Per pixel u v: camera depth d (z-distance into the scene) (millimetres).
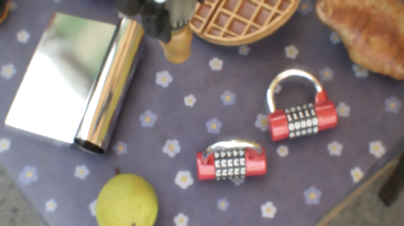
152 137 926
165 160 914
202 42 970
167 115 935
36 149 925
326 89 940
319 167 904
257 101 938
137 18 986
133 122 933
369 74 946
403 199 1671
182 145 920
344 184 897
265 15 928
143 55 966
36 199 903
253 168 879
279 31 972
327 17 913
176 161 913
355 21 910
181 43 784
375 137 916
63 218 893
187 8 738
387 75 944
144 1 684
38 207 900
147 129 930
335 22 911
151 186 857
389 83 940
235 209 889
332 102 902
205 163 875
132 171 911
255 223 883
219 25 946
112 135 928
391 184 1580
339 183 896
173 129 928
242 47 965
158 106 940
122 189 831
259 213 887
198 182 903
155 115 936
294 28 972
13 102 949
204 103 939
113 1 996
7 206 1697
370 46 910
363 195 1678
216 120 931
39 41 978
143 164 913
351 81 943
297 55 959
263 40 968
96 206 845
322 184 897
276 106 935
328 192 893
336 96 937
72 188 906
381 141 913
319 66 952
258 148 849
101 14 990
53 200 901
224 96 942
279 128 892
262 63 956
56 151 923
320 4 915
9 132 934
